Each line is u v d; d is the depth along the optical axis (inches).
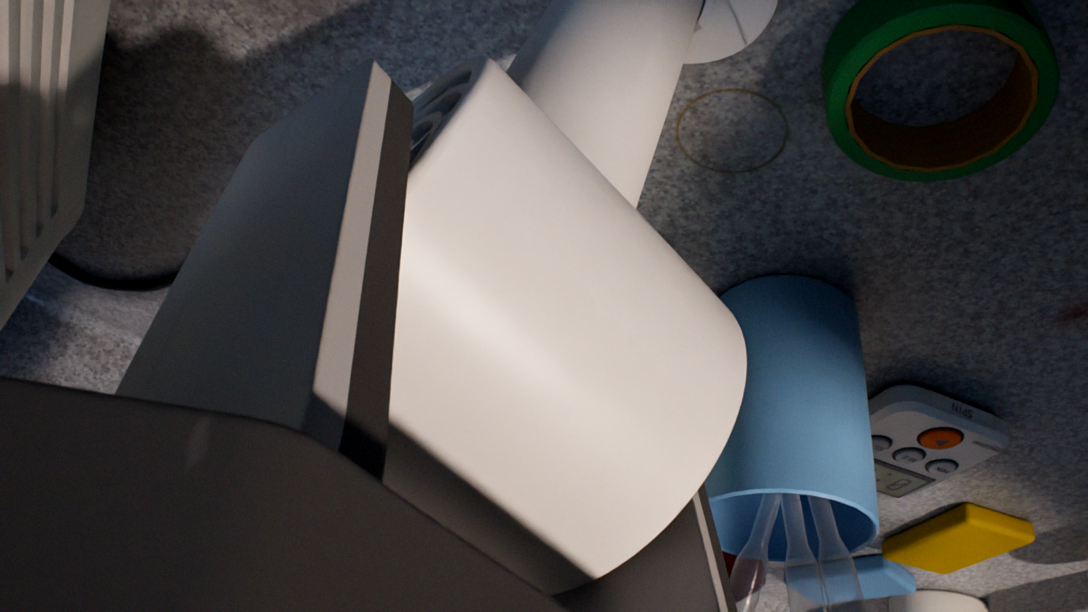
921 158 9.25
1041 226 10.44
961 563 18.81
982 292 11.74
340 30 10.08
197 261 3.13
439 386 3.53
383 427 2.14
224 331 2.52
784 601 24.79
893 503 17.95
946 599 21.68
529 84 5.38
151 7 10.25
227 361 2.36
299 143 3.27
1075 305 11.55
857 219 11.07
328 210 2.61
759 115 9.97
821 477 10.05
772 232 11.61
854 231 11.27
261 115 11.57
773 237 11.69
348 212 2.55
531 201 3.63
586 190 3.95
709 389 4.10
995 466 15.82
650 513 3.97
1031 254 10.90
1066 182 9.76
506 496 3.83
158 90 11.50
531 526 3.93
